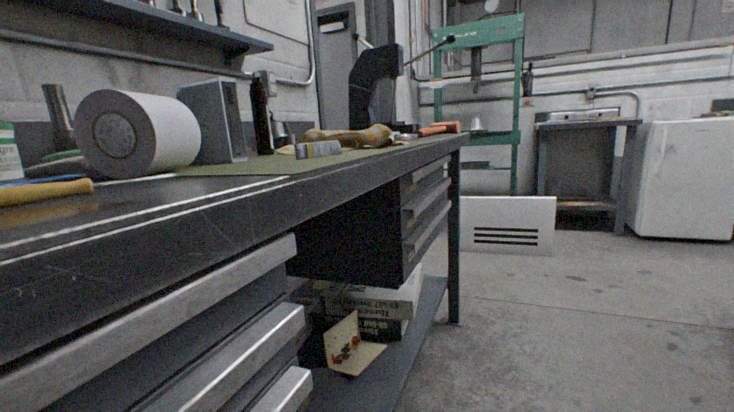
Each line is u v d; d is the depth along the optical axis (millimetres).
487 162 3153
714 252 2224
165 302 200
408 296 1138
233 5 1213
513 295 1844
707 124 2199
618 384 1189
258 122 602
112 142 351
